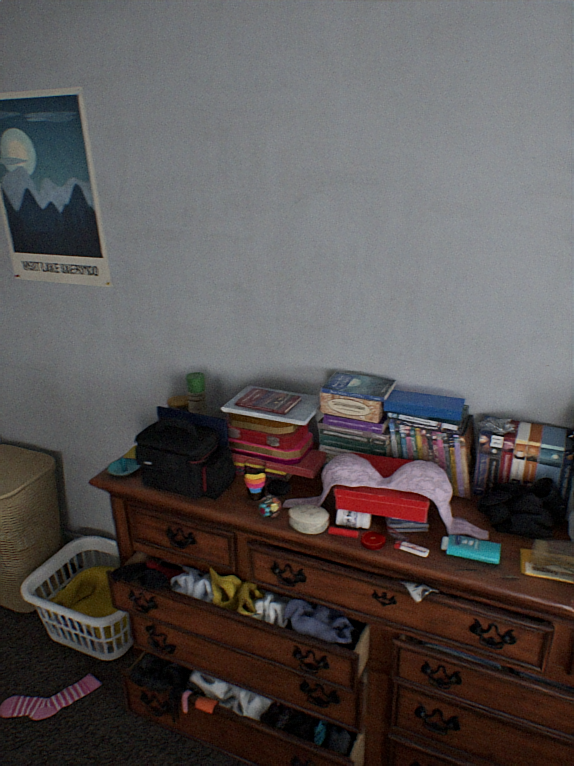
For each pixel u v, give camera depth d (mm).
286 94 1616
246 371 2007
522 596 1337
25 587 2295
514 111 1414
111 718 2065
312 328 1845
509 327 1601
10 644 2367
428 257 1621
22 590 2280
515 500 1523
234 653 1771
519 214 1490
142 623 1904
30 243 2190
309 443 1773
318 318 1824
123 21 1730
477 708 1494
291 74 1592
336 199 1666
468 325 1644
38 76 1916
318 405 1760
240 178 1760
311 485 1742
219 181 1791
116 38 1758
